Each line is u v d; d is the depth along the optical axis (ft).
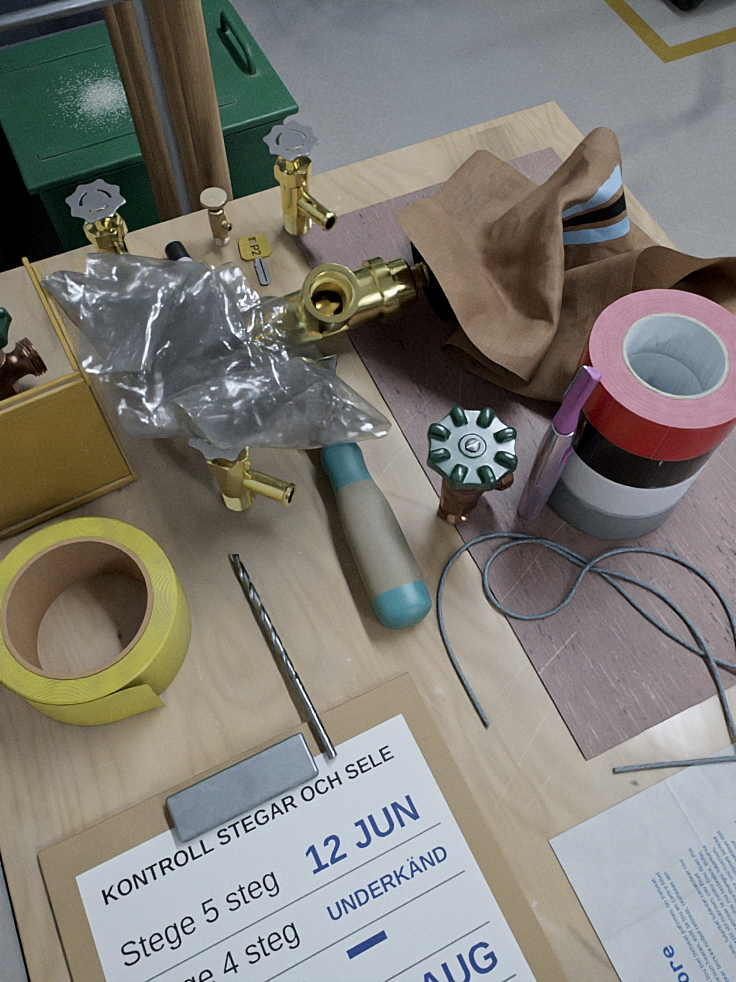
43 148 4.075
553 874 1.442
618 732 1.552
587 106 6.813
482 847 1.448
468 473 1.505
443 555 1.721
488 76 6.975
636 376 1.401
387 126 6.668
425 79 6.946
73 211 1.800
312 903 1.403
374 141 6.584
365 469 1.740
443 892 1.413
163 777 1.508
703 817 1.486
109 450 1.668
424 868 1.430
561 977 1.358
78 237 4.372
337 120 6.694
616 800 1.500
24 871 1.433
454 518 1.722
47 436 1.539
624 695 1.585
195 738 1.541
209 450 1.524
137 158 4.076
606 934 1.397
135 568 1.603
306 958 1.365
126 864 1.427
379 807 1.476
